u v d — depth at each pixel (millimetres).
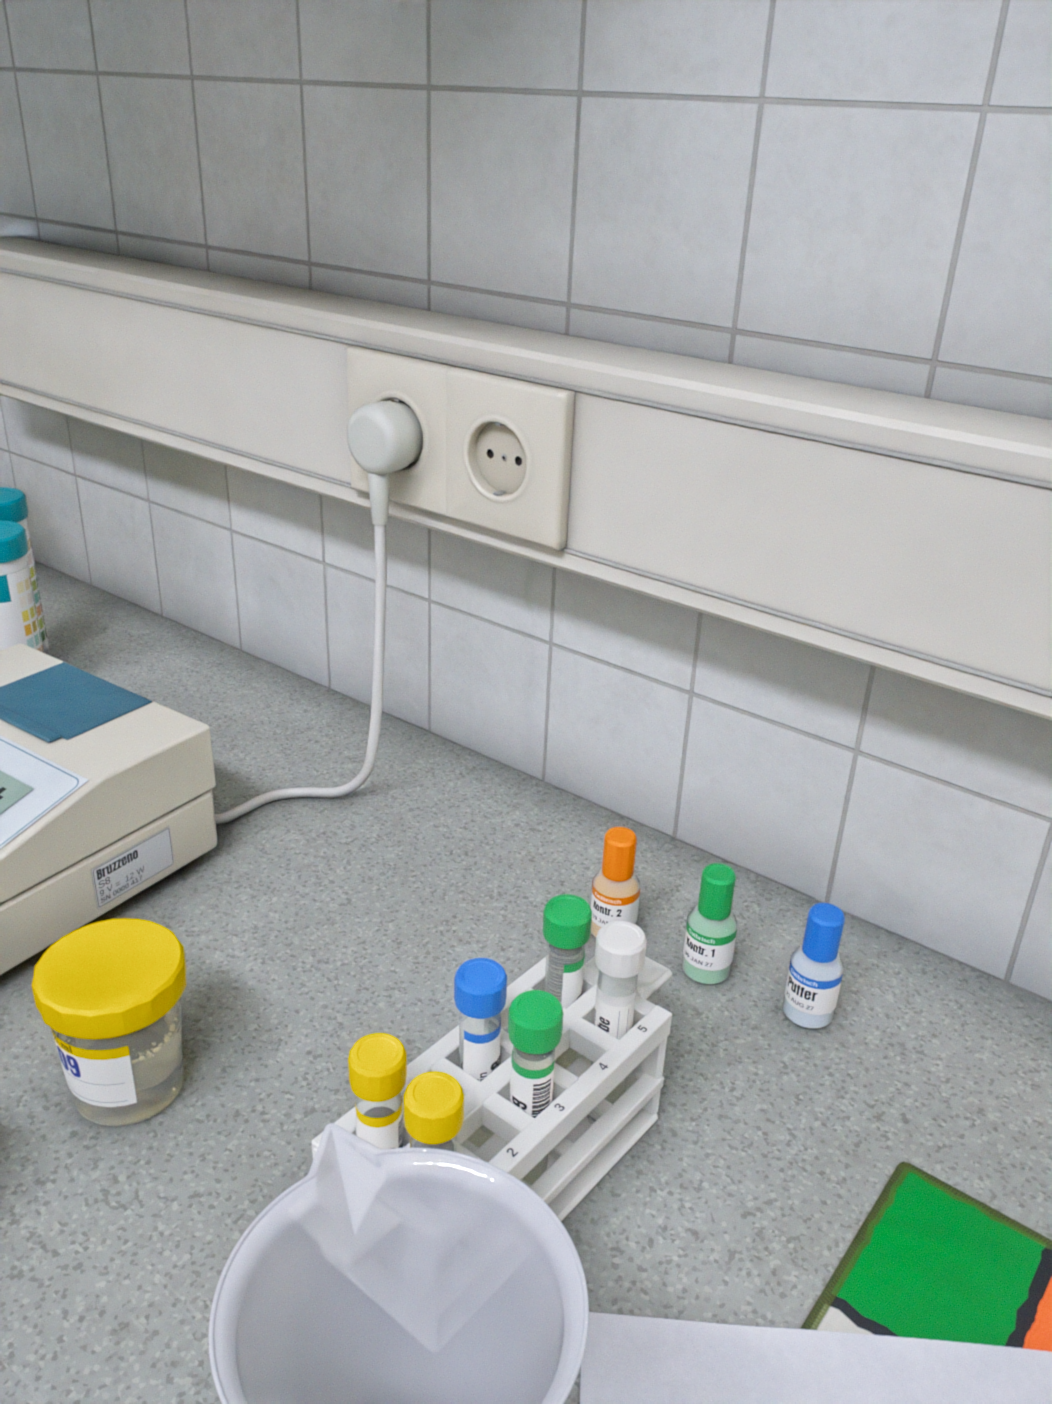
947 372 510
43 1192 464
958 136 475
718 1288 438
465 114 615
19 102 844
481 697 764
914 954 616
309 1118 502
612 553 588
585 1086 443
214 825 655
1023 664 478
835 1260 450
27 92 834
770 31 506
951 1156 497
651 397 542
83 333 802
